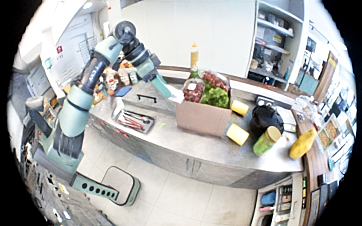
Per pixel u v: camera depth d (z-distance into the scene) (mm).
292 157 446
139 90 993
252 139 629
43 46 700
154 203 986
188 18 1320
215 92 543
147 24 1550
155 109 831
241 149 589
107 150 1500
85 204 559
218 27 1280
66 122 144
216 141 648
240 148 595
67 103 143
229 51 1475
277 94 743
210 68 1797
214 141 649
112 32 181
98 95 1064
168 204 986
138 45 251
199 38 1505
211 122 606
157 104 836
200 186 1152
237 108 771
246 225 634
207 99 565
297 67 1035
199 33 1447
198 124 652
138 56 261
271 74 1430
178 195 1076
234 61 1551
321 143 352
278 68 1546
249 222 655
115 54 209
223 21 1186
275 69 1584
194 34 1483
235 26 1170
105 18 2047
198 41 1545
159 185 1171
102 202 857
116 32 186
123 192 863
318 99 558
